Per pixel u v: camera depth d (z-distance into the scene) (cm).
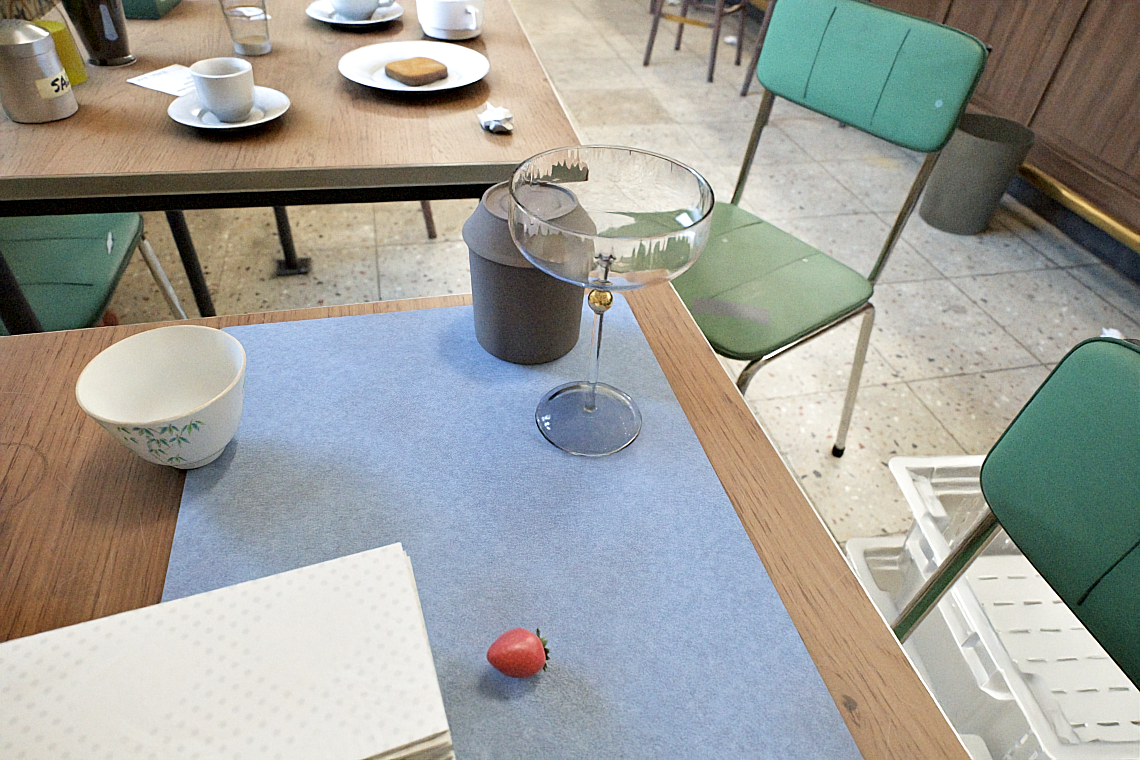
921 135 106.8
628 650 35.1
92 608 35.4
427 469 43.1
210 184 71.9
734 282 115.8
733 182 248.6
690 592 37.7
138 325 52.2
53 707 24.4
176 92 85.4
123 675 25.5
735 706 33.3
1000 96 249.7
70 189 69.6
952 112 103.0
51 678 25.1
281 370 49.0
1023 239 229.4
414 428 45.6
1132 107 206.2
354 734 24.5
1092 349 47.4
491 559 38.6
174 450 38.5
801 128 289.9
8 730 23.7
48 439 43.5
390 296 185.8
